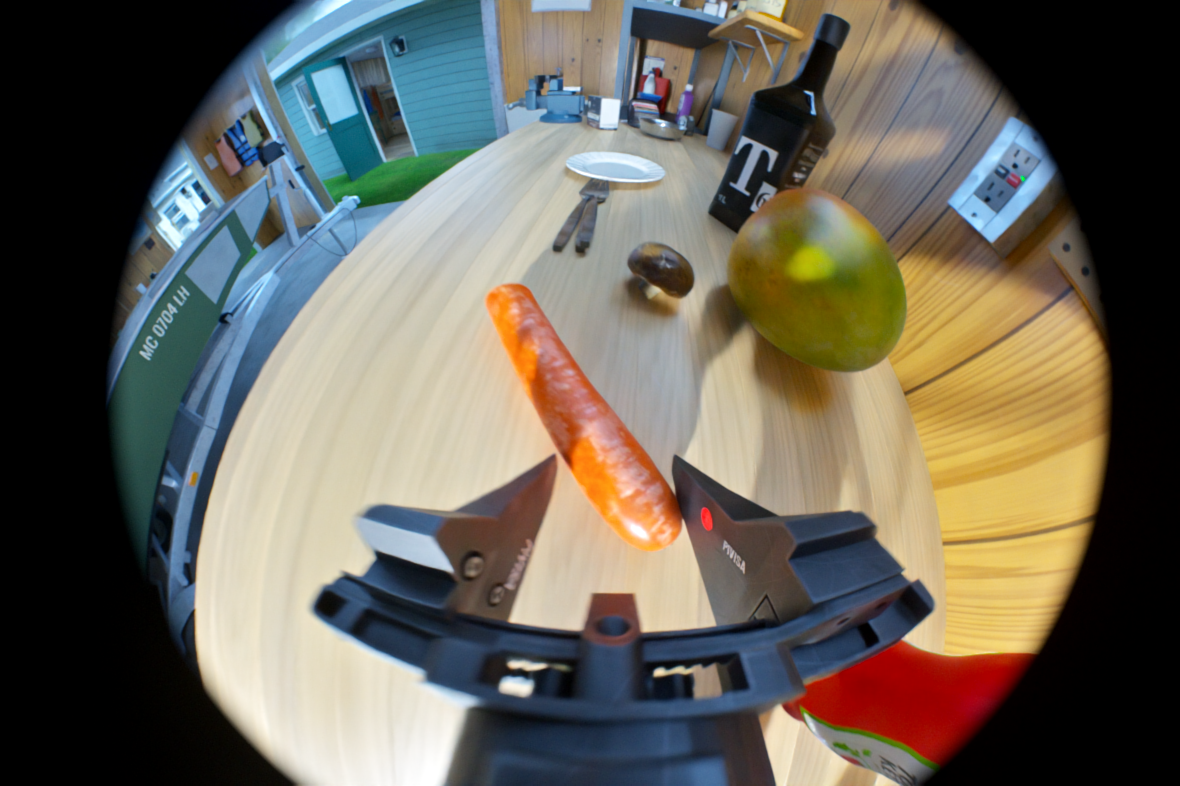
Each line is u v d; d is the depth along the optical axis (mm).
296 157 1124
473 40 1509
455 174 320
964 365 126
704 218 291
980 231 79
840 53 154
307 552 87
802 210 111
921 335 173
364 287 184
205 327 420
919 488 143
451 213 251
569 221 233
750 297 153
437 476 123
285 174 1207
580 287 199
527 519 86
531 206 264
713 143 570
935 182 120
